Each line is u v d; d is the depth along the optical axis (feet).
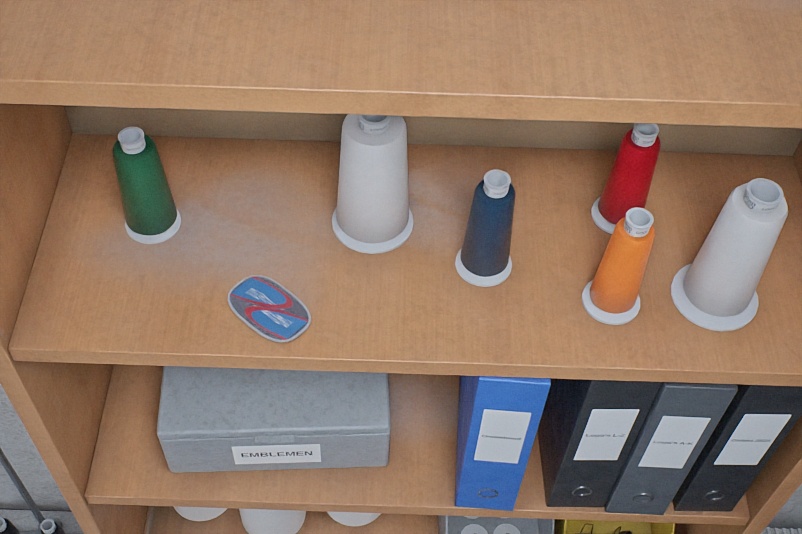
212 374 3.798
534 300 3.140
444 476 3.913
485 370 3.023
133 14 2.276
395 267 3.212
